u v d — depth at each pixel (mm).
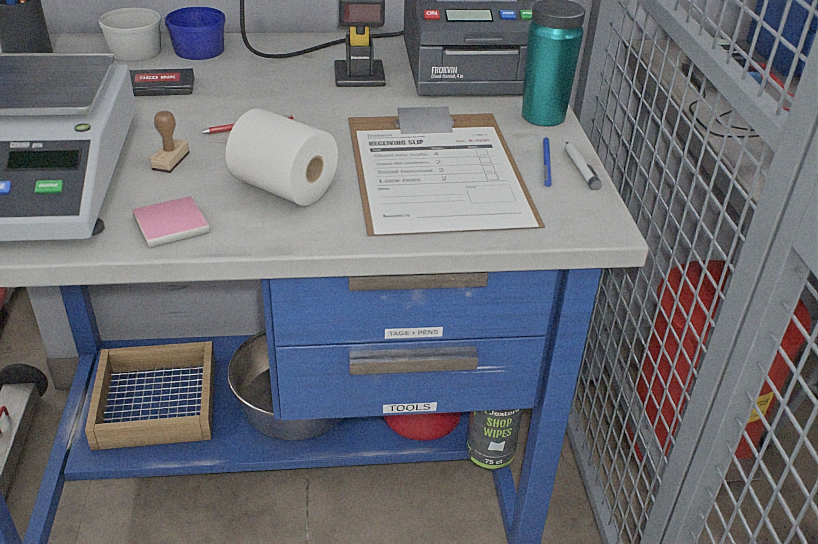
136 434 1671
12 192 990
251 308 1980
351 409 1235
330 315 1119
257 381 1847
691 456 1218
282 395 1203
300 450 1701
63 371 2036
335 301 1105
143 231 1013
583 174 1168
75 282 991
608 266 1058
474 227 1060
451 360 1160
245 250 1010
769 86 1496
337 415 1240
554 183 1161
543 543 1767
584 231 1069
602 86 1615
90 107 1063
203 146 1208
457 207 1096
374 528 1781
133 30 1395
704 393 1164
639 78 1598
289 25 1570
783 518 1840
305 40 1535
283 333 1131
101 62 1173
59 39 1498
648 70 1384
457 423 1769
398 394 1226
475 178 1157
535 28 1219
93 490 1833
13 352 2168
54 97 1081
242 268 1003
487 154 1212
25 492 1822
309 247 1019
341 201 1105
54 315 1934
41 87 1103
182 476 1872
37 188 990
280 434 1704
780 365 1677
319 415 1236
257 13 1550
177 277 1002
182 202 1067
